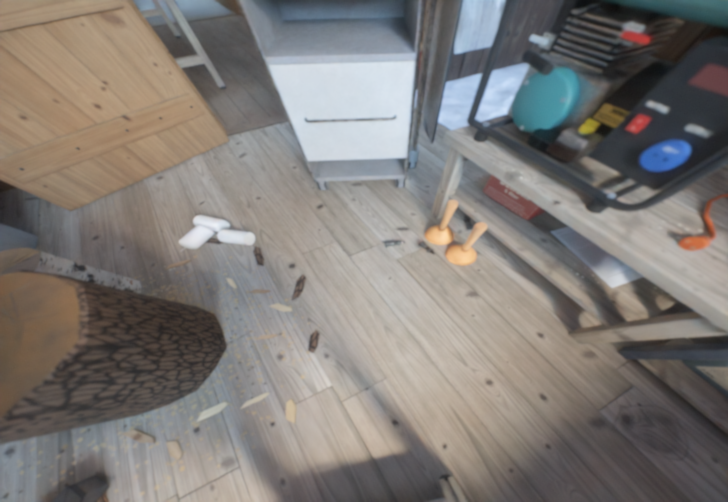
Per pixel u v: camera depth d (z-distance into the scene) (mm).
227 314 882
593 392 741
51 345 435
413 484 635
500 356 798
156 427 704
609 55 471
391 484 635
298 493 627
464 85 1778
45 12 764
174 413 721
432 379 764
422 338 831
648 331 584
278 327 855
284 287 936
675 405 722
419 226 1089
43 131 928
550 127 580
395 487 632
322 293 922
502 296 909
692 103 365
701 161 391
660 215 544
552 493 623
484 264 983
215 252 1025
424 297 910
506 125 738
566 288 746
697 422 699
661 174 439
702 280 459
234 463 660
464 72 1805
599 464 652
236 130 1493
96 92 955
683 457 659
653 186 458
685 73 354
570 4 491
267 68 677
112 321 508
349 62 679
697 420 702
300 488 632
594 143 533
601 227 528
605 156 491
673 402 726
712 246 499
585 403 726
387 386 755
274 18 738
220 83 1752
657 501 614
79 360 440
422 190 1210
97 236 1075
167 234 1078
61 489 635
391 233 1070
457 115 1566
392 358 798
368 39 718
